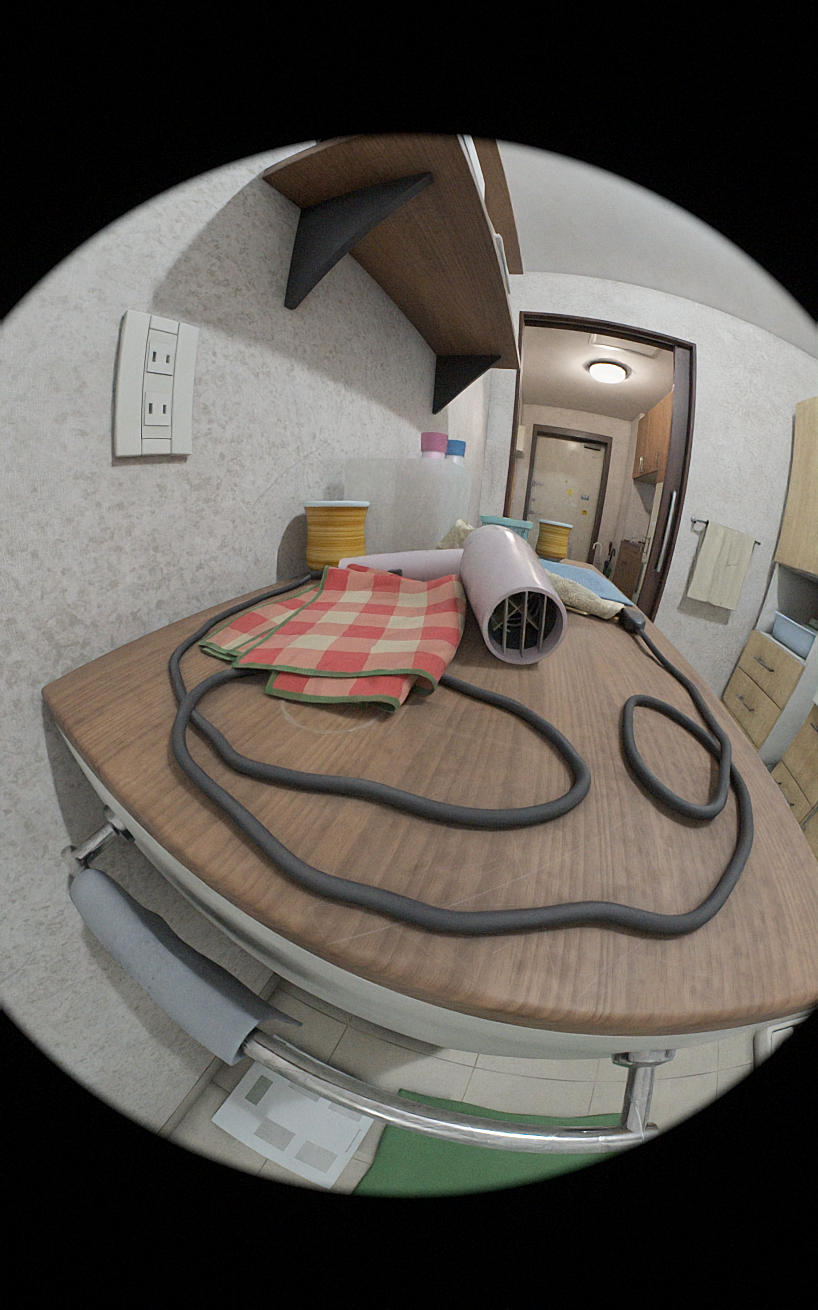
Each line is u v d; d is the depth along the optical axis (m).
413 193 0.109
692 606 1.257
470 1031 0.086
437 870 0.084
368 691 0.146
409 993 0.061
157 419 0.160
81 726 0.114
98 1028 0.116
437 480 0.545
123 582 0.188
